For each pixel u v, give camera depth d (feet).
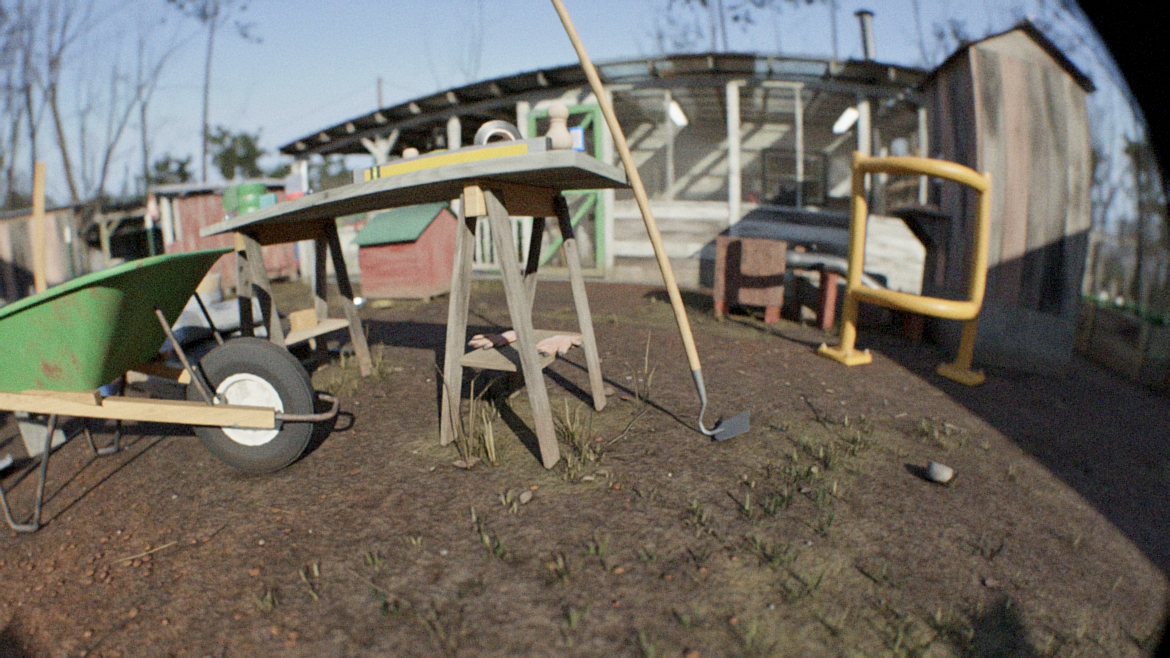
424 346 8.191
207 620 2.156
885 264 12.015
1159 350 4.351
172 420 3.090
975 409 4.518
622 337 8.237
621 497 3.445
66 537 2.643
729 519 3.070
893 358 6.781
